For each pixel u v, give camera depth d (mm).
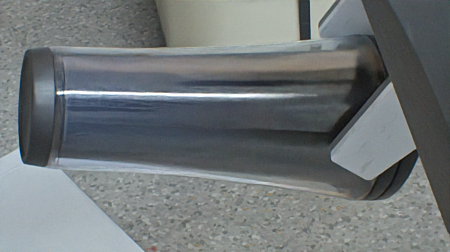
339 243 859
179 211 890
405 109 212
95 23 1052
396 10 194
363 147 513
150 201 899
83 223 803
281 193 897
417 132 212
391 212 877
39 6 1074
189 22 903
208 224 879
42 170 826
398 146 513
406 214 875
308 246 859
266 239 866
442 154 205
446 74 193
